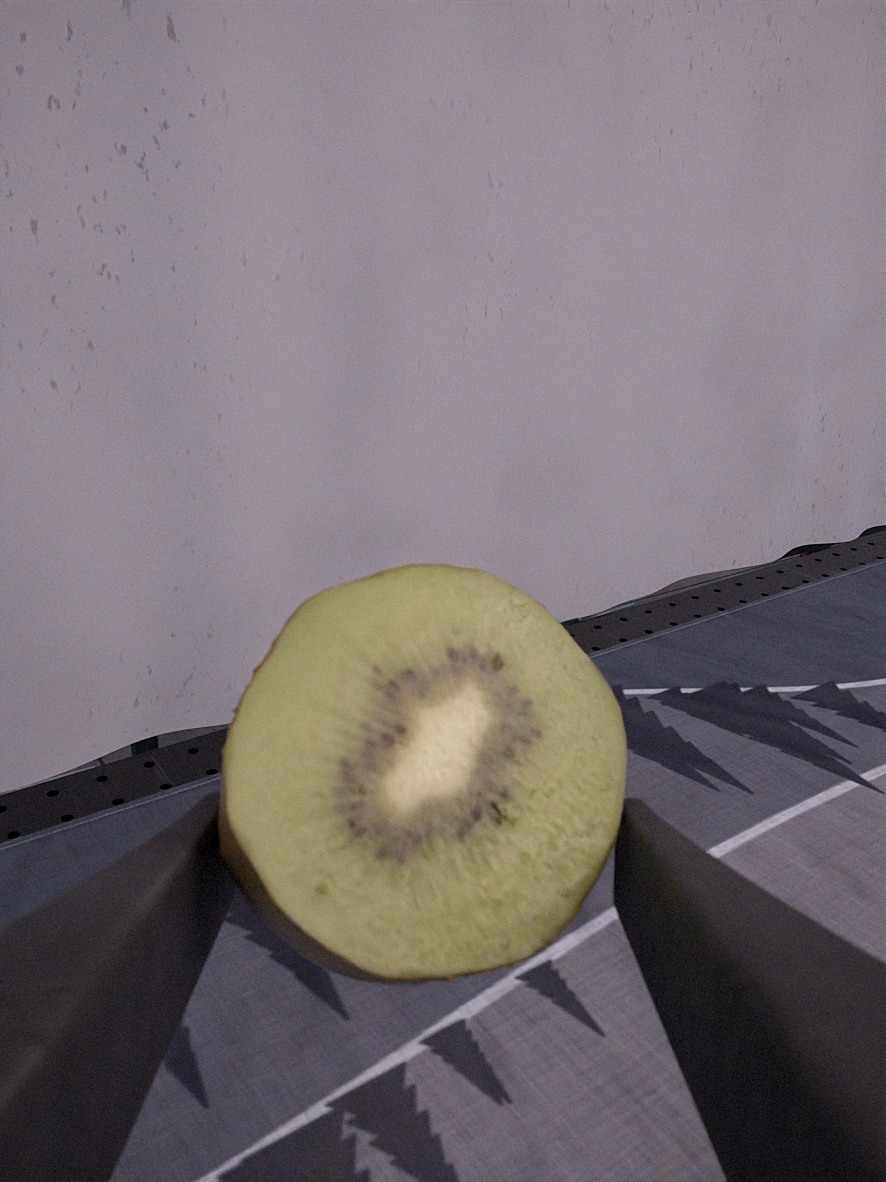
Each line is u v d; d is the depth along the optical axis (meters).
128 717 0.558
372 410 0.579
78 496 0.498
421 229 0.560
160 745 2.199
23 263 0.447
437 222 0.566
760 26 0.660
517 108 0.573
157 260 0.482
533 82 0.571
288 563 0.586
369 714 0.131
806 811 0.517
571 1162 0.332
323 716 0.129
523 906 0.126
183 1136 0.337
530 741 0.137
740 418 0.777
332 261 0.540
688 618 0.739
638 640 0.700
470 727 0.135
